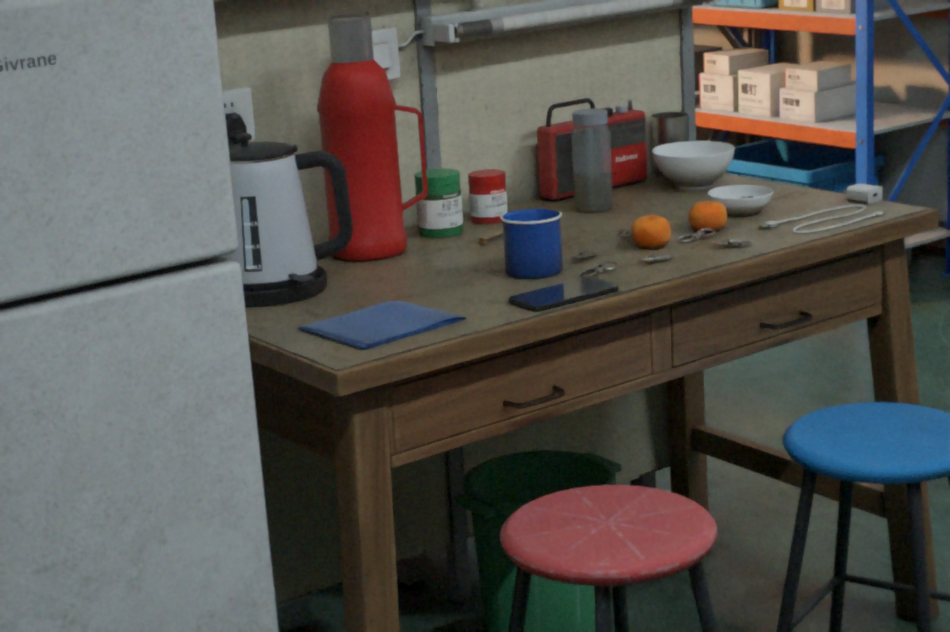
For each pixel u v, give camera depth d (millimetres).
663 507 2361
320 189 2868
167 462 2132
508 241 2572
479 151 3051
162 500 2138
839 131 4880
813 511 3522
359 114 2673
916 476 2455
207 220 2102
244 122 2692
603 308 2439
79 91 1973
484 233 2877
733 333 2661
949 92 4994
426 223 2866
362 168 2697
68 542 2071
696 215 2770
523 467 3027
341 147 2693
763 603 3131
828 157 5426
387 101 2696
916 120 4942
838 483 3105
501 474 3012
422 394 2322
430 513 3138
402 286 2577
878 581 2788
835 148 5395
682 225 2842
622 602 2496
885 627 3010
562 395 2428
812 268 2743
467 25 2884
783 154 5577
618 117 3122
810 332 2768
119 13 1984
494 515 2807
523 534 2302
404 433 2316
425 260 2723
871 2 4711
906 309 2886
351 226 2583
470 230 2904
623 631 2518
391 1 2883
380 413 2281
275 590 2965
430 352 2269
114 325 2054
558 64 3121
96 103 1988
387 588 2323
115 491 2096
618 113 3141
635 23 3212
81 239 2008
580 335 2473
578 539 2275
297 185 2538
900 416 2648
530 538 2288
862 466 2470
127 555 2123
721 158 3062
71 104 1970
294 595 2991
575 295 2433
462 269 2653
